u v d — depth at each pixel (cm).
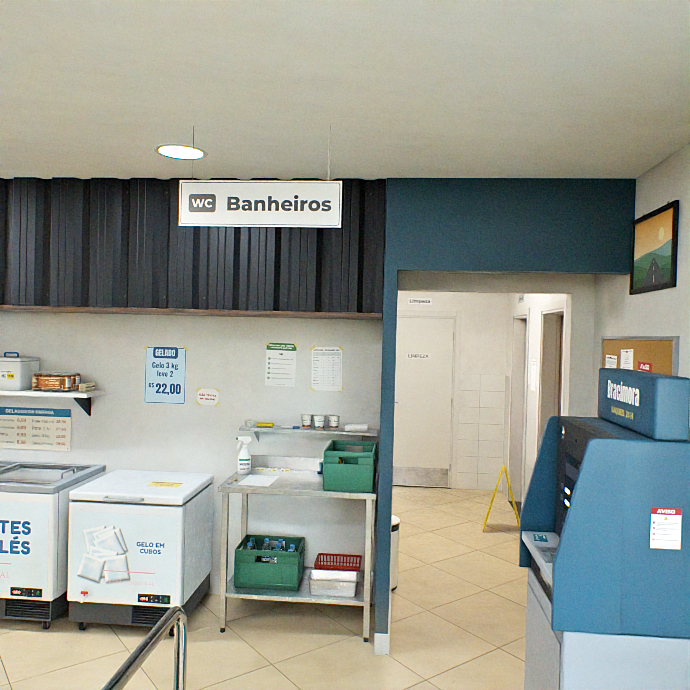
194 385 430.9
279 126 269.3
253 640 367.5
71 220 369.8
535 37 184.2
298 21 178.3
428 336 750.3
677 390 210.9
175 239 364.6
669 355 288.1
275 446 426.5
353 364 421.0
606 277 384.8
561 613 215.2
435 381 750.2
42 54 204.2
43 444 440.0
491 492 735.3
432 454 751.7
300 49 195.8
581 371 408.0
